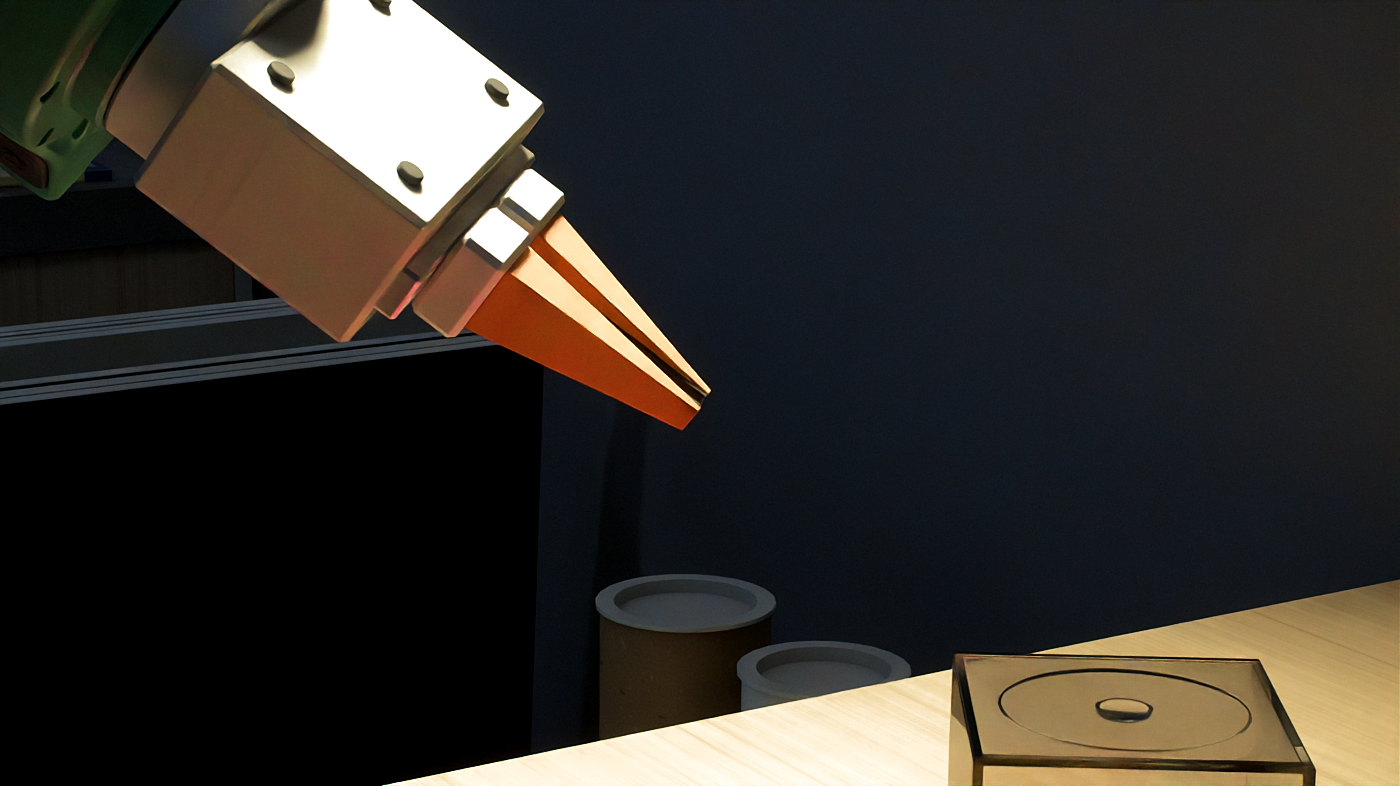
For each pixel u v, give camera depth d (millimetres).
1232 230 1167
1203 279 1185
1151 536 1232
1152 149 1202
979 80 1292
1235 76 1155
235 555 1458
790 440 1455
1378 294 1105
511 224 653
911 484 1373
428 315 644
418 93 658
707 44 1475
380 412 1478
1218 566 1199
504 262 638
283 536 1469
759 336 1467
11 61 625
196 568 1449
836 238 1400
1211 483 1196
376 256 620
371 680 1521
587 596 1650
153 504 1426
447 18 1707
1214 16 1161
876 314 1380
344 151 617
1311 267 1133
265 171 618
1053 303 1268
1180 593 1221
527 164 694
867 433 1398
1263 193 1150
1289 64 1129
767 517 1482
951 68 1308
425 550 1516
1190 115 1180
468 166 646
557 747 1703
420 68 668
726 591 1338
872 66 1358
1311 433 1144
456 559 1527
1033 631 1308
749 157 1455
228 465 1442
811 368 1432
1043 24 1250
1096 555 1264
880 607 1407
